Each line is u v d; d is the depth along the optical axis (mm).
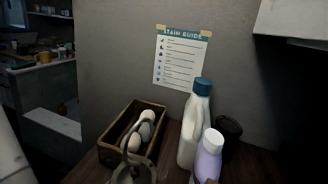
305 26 178
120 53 604
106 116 725
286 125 468
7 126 118
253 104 484
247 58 455
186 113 422
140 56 577
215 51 481
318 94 420
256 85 467
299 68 419
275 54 429
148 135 429
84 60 678
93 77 687
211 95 523
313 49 398
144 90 612
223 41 465
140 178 178
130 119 544
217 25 459
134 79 614
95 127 773
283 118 466
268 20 289
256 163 439
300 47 406
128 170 187
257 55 445
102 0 568
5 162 99
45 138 1157
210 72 504
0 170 94
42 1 1739
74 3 615
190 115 411
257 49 440
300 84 428
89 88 714
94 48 641
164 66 552
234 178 386
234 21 441
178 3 480
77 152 1062
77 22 635
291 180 401
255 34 432
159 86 583
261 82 460
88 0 589
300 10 194
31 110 1224
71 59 1502
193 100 422
